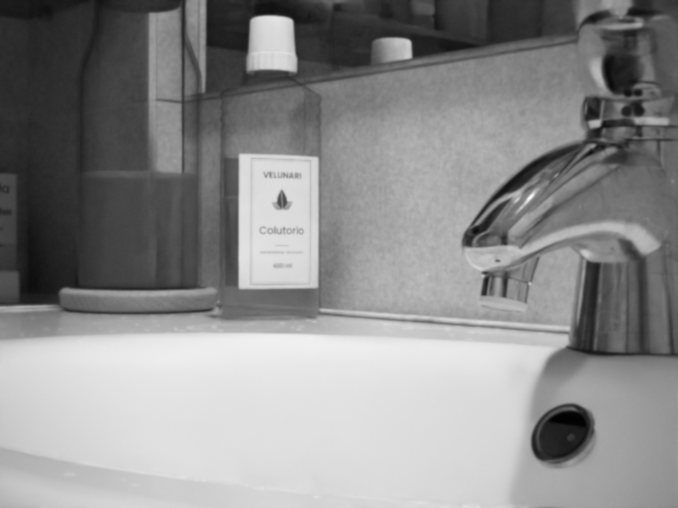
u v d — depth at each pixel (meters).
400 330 0.734
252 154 0.815
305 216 0.832
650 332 0.580
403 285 0.838
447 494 0.602
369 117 0.865
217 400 0.662
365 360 0.661
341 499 0.251
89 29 1.107
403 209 0.838
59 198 1.154
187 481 0.268
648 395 0.545
